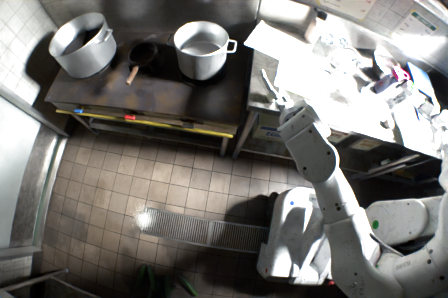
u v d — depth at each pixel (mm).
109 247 1236
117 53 980
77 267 1163
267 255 1044
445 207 179
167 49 998
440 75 757
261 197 1412
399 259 247
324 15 685
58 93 889
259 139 1292
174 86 925
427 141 742
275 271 925
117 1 811
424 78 753
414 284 185
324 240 996
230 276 1239
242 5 805
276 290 1219
